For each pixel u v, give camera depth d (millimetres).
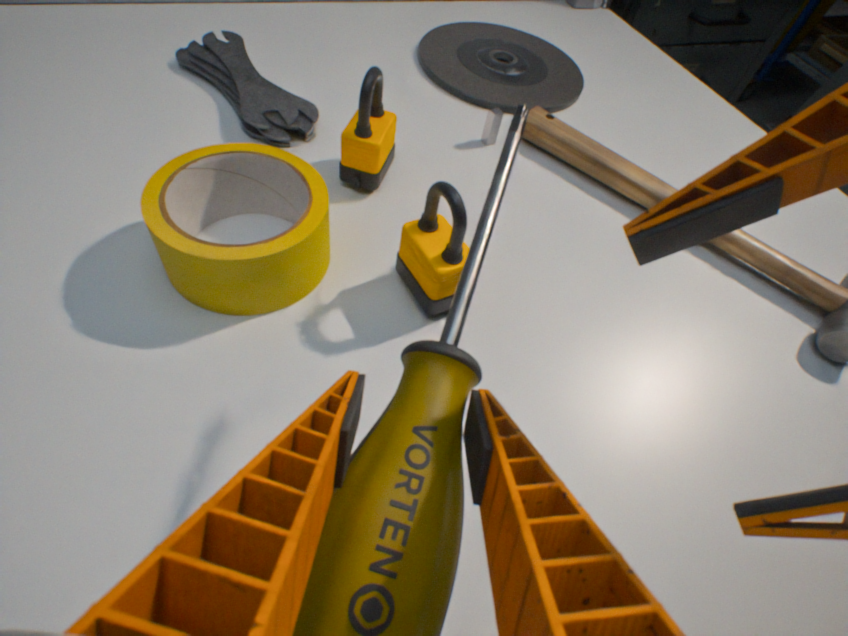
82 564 202
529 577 72
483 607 216
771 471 280
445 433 127
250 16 502
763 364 328
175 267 262
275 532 70
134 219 316
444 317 309
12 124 351
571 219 388
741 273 381
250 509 83
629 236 115
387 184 377
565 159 423
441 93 471
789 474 281
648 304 345
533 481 105
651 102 530
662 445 279
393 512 111
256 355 272
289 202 322
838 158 100
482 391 137
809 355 340
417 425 125
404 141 415
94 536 208
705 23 857
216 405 251
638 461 270
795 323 357
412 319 304
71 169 334
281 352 275
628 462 269
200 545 72
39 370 247
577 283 346
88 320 268
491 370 291
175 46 446
